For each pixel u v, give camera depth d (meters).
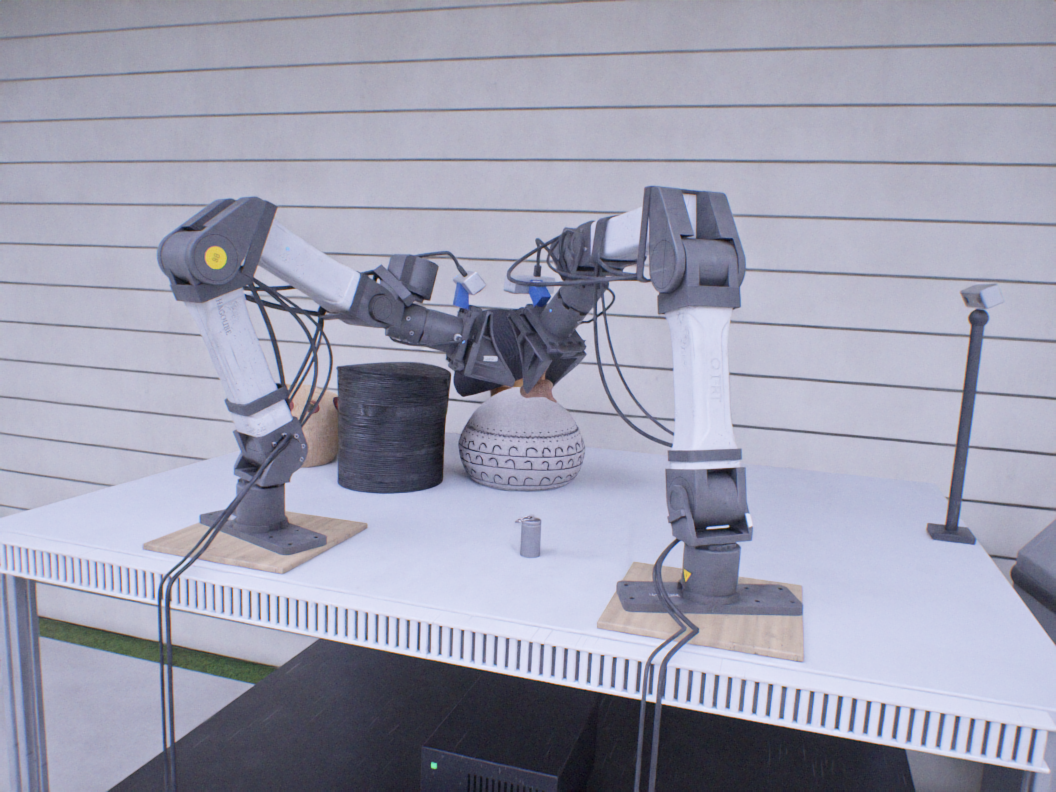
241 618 0.951
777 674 0.785
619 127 1.824
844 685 0.767
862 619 0.920
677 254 0.896
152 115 2.171
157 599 0.937
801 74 1.700
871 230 1.703
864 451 1.768
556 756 1.285
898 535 1.256
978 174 1.631
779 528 1.267
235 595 0.949
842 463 1.784
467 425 1.477
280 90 2.052
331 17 1.985
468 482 1.467
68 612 2.504
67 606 2.502
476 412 1.465
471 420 1.467
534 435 1.402
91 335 2.330
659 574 0.888
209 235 0.947
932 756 1.813
